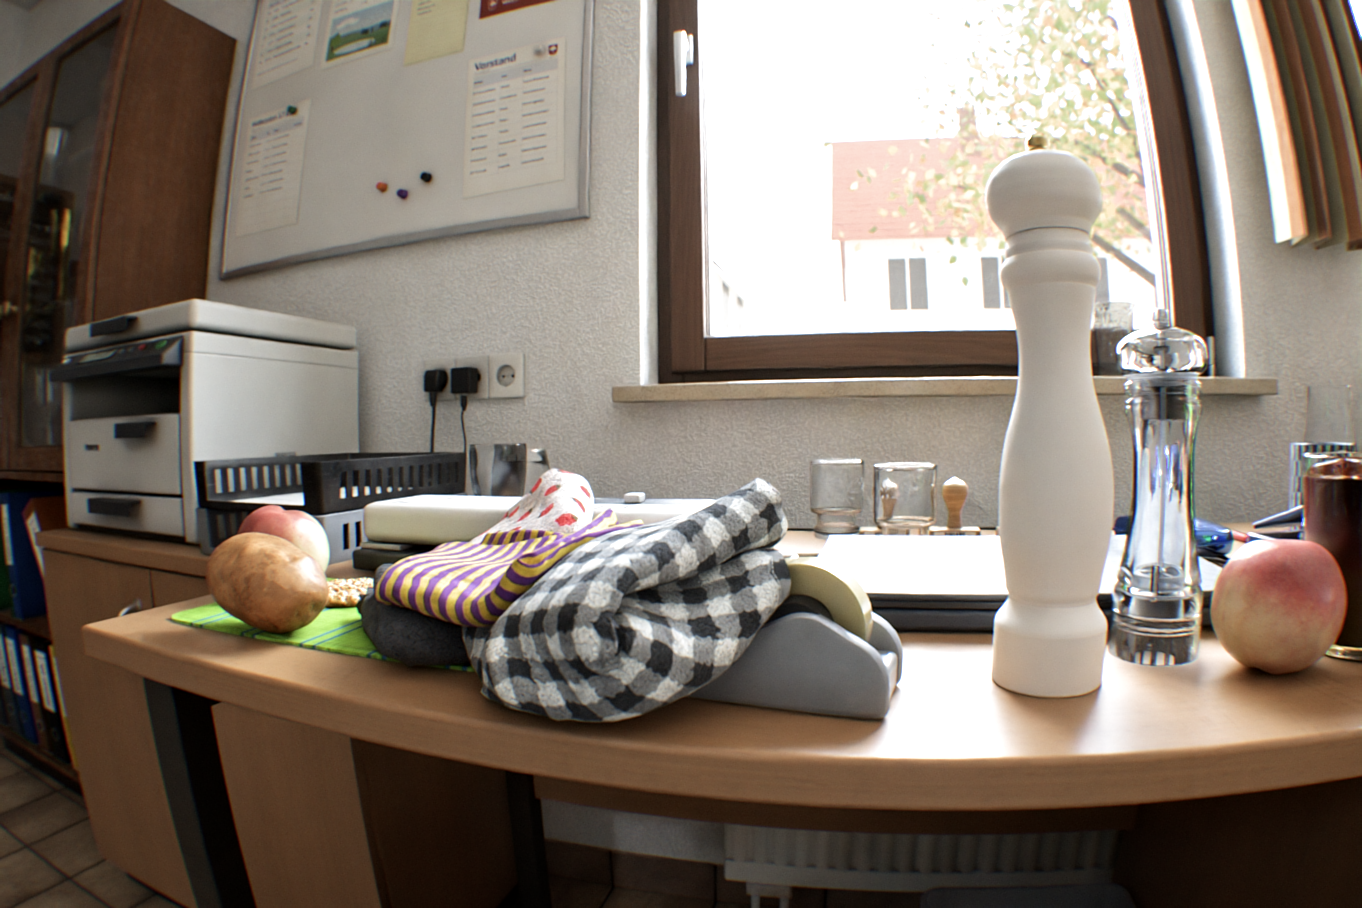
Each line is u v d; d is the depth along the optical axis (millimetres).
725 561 355
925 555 573
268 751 795
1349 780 380
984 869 937
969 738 286
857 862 986
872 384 1028
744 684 339
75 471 959
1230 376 990
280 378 1056
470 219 1229
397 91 1268
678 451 1161
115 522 929
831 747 289
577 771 306
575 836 1229
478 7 1222
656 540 322
